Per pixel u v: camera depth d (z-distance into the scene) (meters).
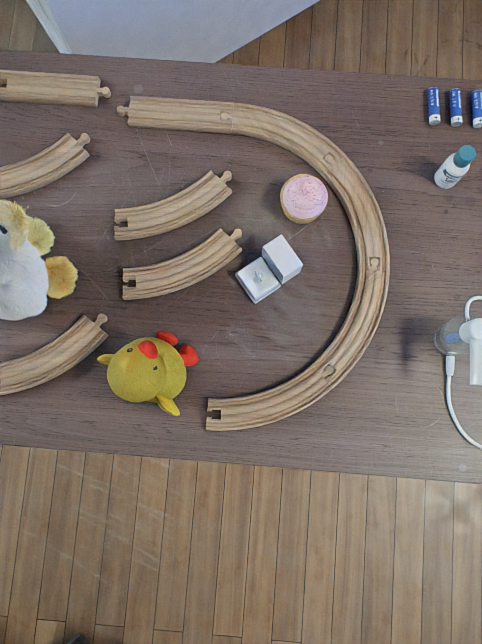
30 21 1.255
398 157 0.751
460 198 0.742
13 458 1.108
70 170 0.752
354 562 1.071
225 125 0.752
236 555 1.075
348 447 0.694
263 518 1.085
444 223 0.737
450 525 1.079
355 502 1.087
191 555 1.076
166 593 1.066
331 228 0.737
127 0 0.874
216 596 1.064
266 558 1.074
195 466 1.102
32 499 1.096
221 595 1.065
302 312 0.721
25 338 0.720
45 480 1.101
